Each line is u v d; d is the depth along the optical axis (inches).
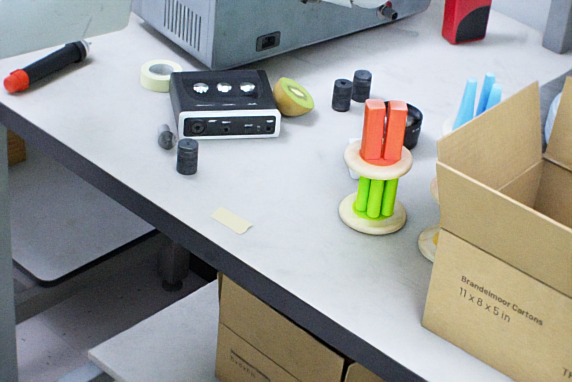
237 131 64.58
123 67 69.98
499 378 51.77
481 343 52.13
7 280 79.06
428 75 72.15
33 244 101.38
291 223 59.40
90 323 106.16
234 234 58.33
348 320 54.03
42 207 105.56
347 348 53.92
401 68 72.54
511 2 79.60
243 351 87.01
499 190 53.89
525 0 78.81
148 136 64.46
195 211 59.53
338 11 72.50
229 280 85.36
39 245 101.34
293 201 60.87
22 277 100.51
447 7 74.66
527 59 74.86
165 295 110.03
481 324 51.73
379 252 58.14
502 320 50.88
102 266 102.01
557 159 55.83
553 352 49.72
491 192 47.00
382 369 52.86
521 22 79.65
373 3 57.29
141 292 110.07
